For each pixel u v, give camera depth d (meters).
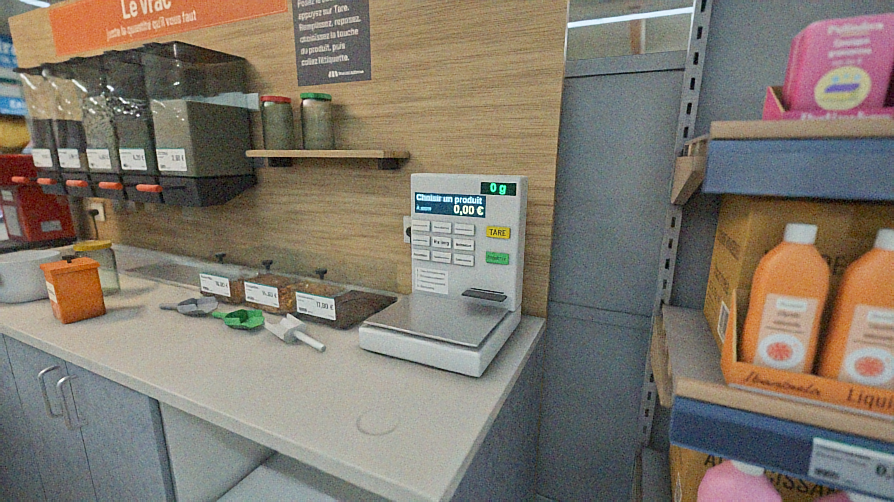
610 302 1.153
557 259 1.194
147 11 1.588
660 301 0.999
